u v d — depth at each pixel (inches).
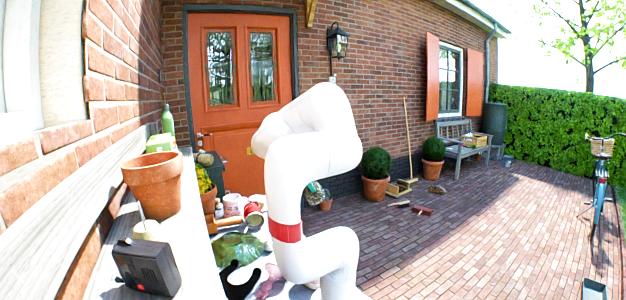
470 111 176.00
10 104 9.10
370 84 122.48
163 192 15.76
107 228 14.27
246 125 99.20
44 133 7.64
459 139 168.34
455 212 104.62
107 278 9.57
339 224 102.80
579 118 123.28
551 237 71.73
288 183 13.66
